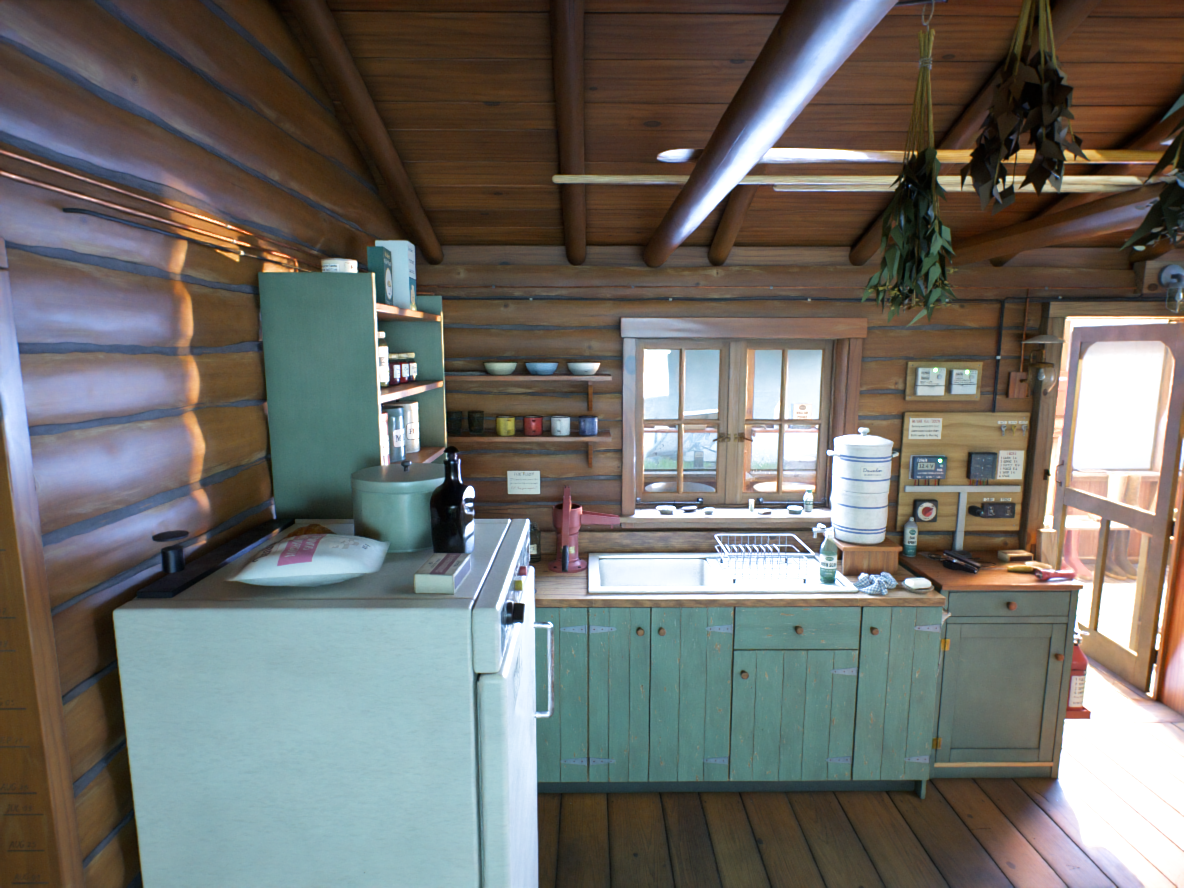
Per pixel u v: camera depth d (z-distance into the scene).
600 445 3.114
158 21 1.262
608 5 1.757
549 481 3.140
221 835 1.152
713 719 2.680
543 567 2.953
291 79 1.848
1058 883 2.333
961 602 2.777
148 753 1.128
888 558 2.844
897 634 2.635
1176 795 2.792
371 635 1.101
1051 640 2.807
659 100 2.115
